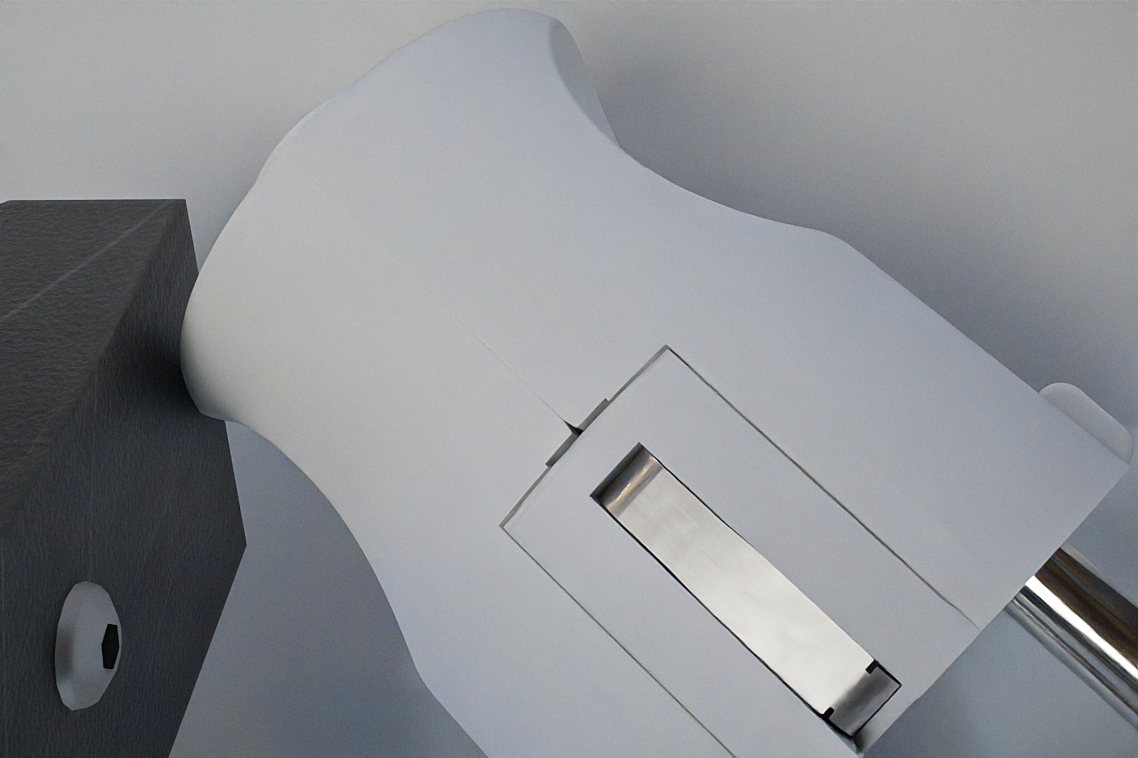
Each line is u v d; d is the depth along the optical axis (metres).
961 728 0.113
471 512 0.084
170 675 0.099
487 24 0.093
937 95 0.115
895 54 0.115
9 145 0.122
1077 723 0.112
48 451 0.081
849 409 0.081
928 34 0.115
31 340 0.089
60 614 0.083
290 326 0.088
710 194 0.116
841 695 0.078
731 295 0.084
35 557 0.080
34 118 0.122
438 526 0.085
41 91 0.122
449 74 0.090
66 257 0.095
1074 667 0.092
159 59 0.121
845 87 0.116
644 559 0.080
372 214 0.087
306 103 0.120
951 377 0.084
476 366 0.084
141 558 0.094
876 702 0.078
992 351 0.114
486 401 0.083
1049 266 0.114
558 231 0.085
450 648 0.087
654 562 0.080
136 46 0.121
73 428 0.084
